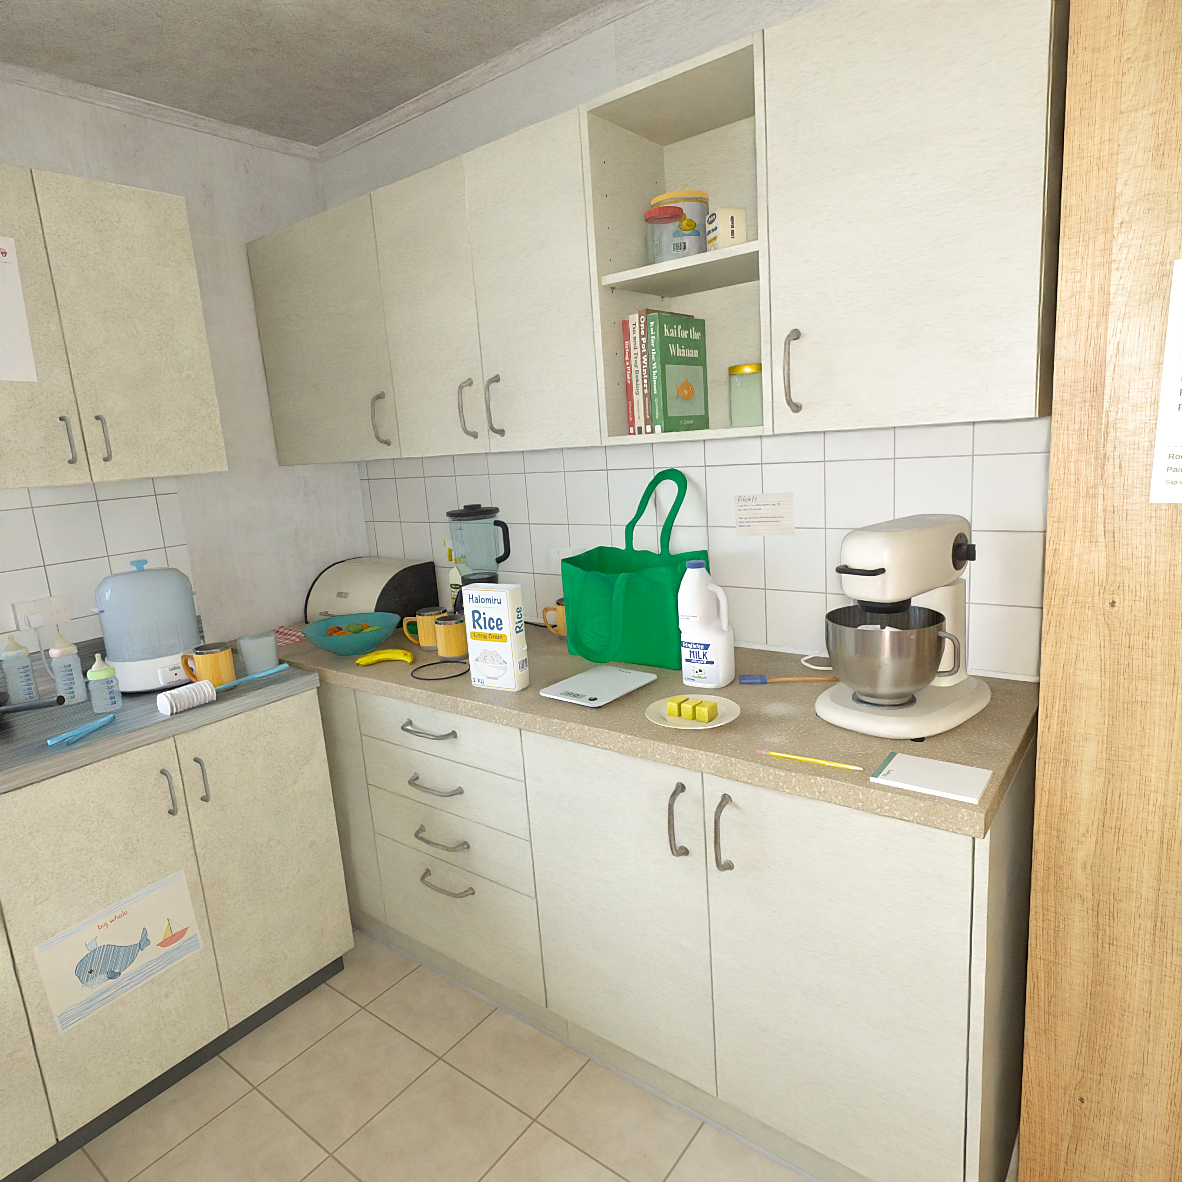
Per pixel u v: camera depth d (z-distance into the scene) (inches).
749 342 68.01
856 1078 51.11
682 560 73.27
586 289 63.89
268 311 92.32
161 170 85.13
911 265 48.58
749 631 74.79
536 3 69.65
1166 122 36.20
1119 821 43.15
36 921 59.66
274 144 94.59
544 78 77.01
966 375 47.91
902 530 50.99
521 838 67.45
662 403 63.94
